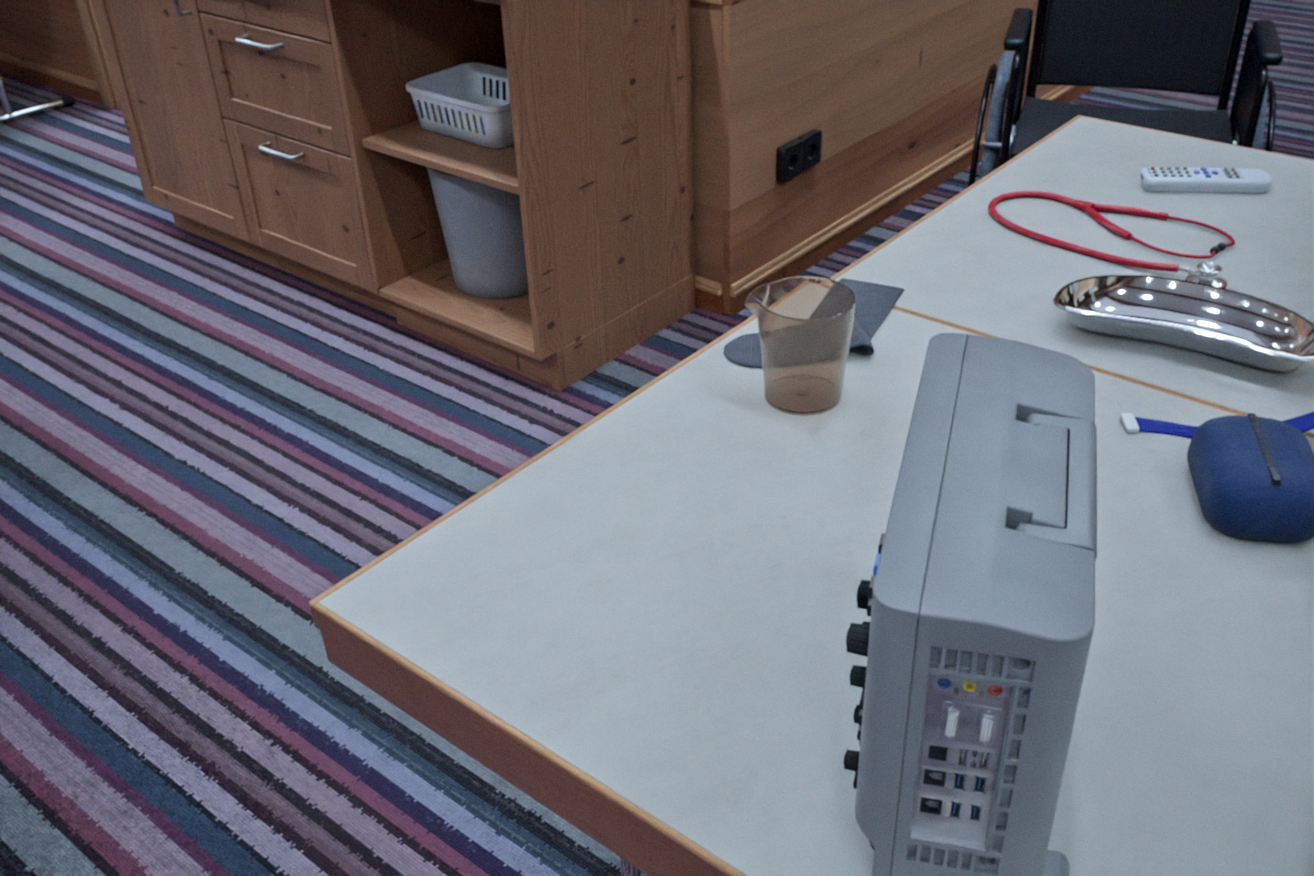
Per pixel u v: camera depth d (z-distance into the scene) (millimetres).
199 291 3250
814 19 2911
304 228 3060
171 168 3354
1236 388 1281
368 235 2884
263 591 2216
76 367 2928
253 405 2756
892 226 3456
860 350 1362
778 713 920
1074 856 806
